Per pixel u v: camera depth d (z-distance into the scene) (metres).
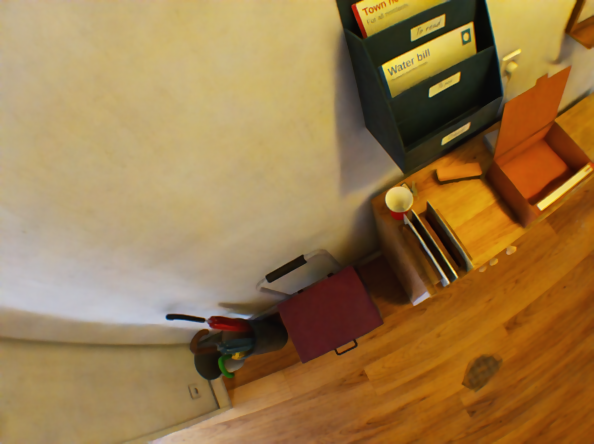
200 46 0.324
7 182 0.317
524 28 0.508
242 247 0.846
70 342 0.894
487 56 0.408
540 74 0.724
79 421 0.737
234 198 0.633
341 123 0.574
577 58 0.730
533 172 0.734
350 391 1.422
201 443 1.554
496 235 0.726
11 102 0.243
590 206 1.254
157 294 0.865
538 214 0.613
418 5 0.364
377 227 1.112
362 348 1.491
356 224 1.092
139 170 0.445
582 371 0.993
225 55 0.351
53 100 0.276
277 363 1.615
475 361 1.254
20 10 0.176
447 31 0.391
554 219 1.329
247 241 0.828
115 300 0.776
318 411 1.432
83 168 0.382
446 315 1.399
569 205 1.313
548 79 0.514
